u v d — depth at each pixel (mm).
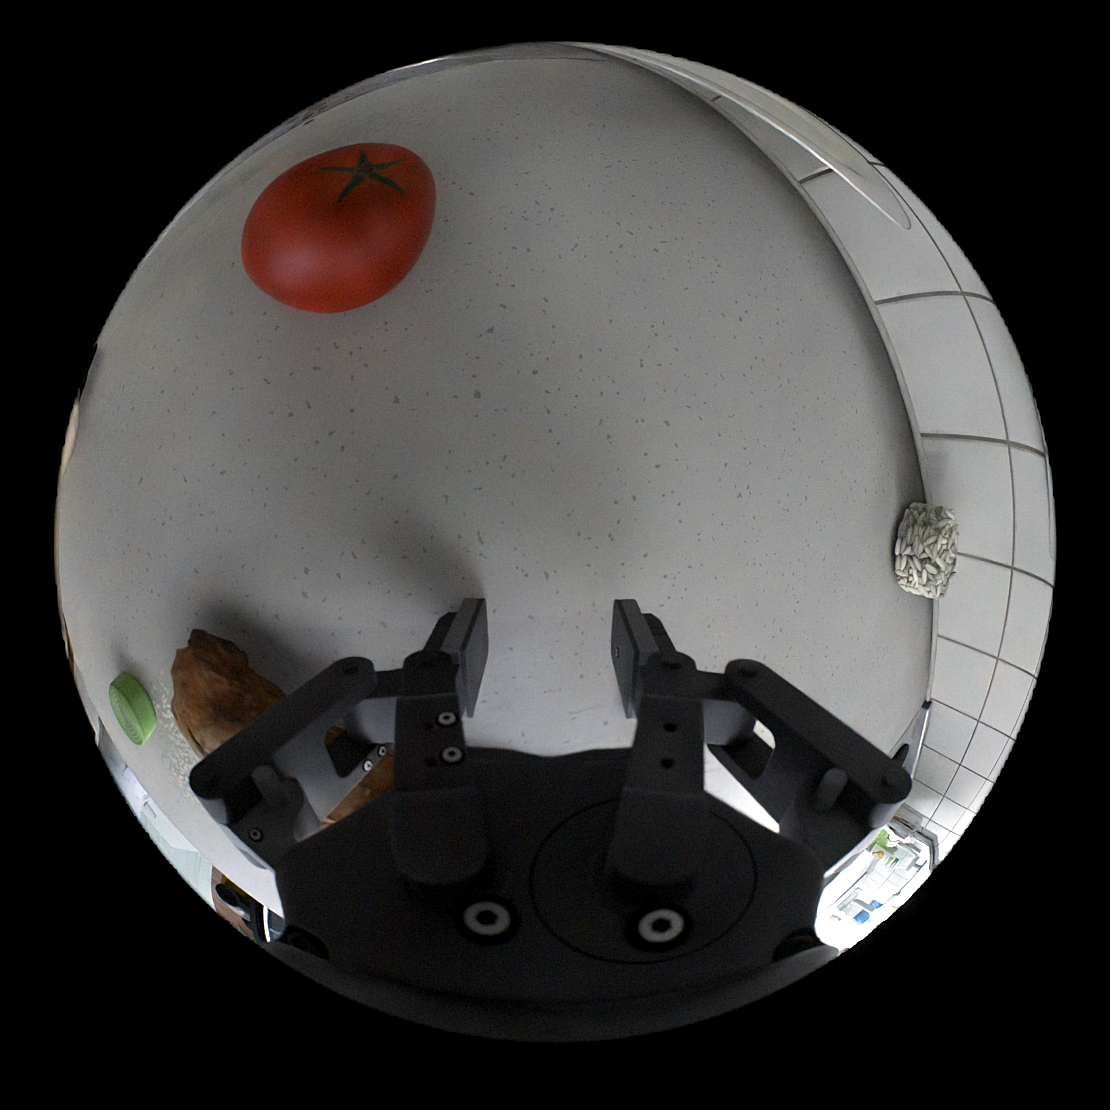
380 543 132
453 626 114
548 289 133
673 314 147
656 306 145
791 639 190
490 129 111
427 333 125
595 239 134
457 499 137
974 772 177
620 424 148
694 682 86
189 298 90
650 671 91
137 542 100
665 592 163
